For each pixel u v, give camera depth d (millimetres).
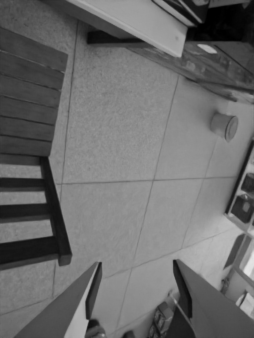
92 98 1329
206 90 1960
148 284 2707
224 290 5051
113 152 1586
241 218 3085
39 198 1366
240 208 3095
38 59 704
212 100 2072
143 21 565
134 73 1441
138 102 1551
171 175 2123
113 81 1371
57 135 1283
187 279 85
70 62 1172
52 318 64
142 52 1271
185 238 2845
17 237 1373
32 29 1010
